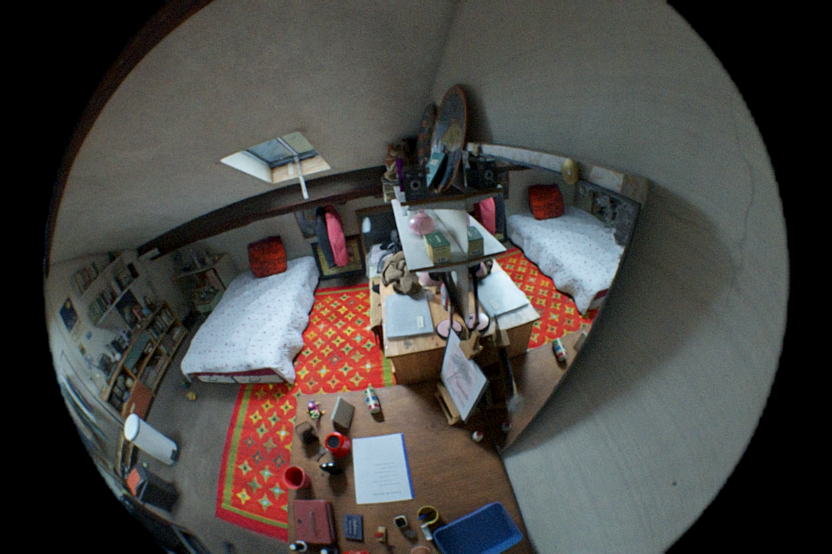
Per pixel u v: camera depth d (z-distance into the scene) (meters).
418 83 0.831
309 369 2.039
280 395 1.776
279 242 2.780
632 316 0.219
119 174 0.442
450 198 0.757
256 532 0.667
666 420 0.135
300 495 0.621
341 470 0.731
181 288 2.695
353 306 2.811
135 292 1.665
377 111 1.042
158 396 1.468
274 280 2.744
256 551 0.509
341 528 0.516
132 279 1.534
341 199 2.274
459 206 0.770
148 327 1.708
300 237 3.067
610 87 0.156
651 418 0.162
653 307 0.183
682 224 0.130
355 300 2.908
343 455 0.801
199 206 1.575
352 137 1.308
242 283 2.817
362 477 0.721
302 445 0.835
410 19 0.431
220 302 2.475
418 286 1.274
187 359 1.605
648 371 0.184
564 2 0.119
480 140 0.579
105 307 1.010
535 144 0.357
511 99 0.375
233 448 1.248
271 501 0.938
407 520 0.560
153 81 0.200
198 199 1.411
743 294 0.054
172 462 0.864
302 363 2.103
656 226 0.166
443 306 1.187
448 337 0.888
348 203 2.930
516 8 0.209
